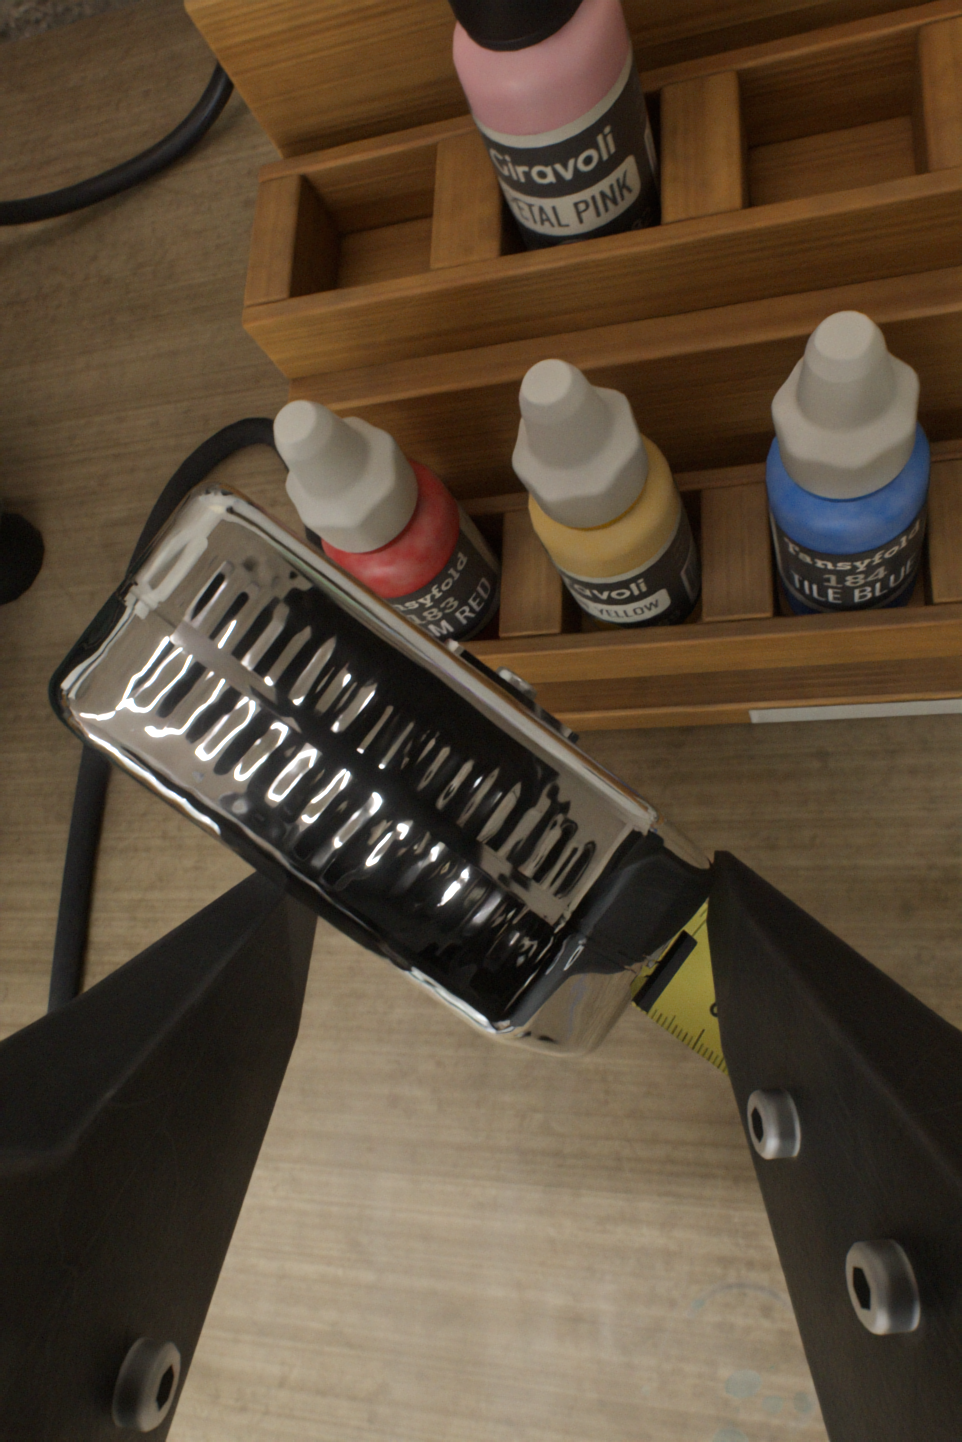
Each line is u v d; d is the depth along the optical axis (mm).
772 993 101
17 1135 72
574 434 154
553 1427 197
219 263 304
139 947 252
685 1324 195
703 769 221
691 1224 199
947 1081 80
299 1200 224
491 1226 210
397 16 180
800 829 212
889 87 177
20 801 275
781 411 154
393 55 188
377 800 93
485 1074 219
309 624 92
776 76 175
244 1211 227
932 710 206
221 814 92
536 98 150
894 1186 78
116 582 284
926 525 192
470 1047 221
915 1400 76
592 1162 207
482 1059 220
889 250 169
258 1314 220
